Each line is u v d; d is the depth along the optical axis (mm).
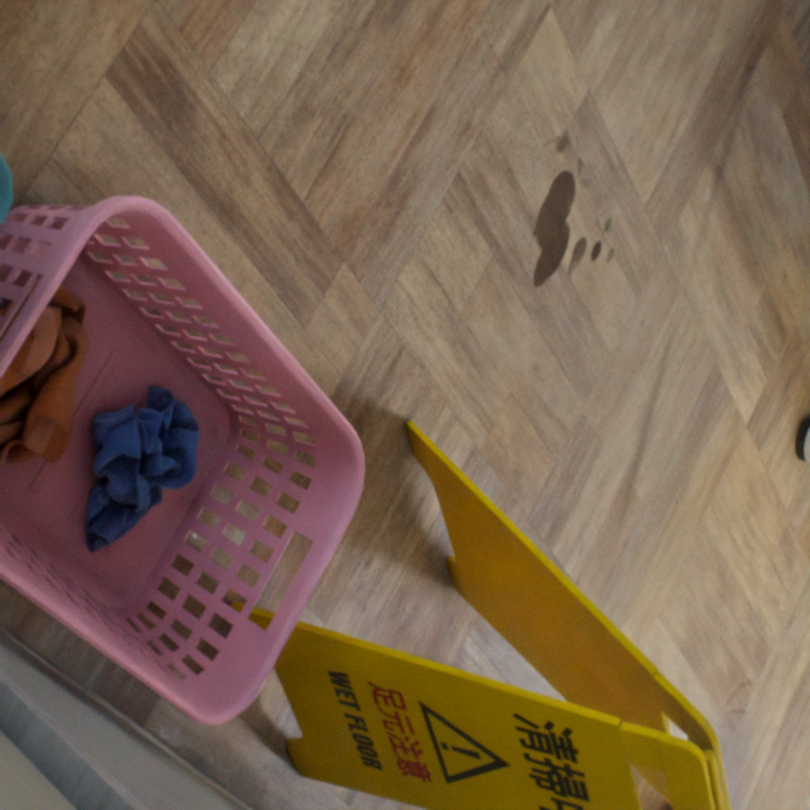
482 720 1290
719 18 1941
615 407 1943
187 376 1330
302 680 1440
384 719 1392
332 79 1404
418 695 1328
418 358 1595
